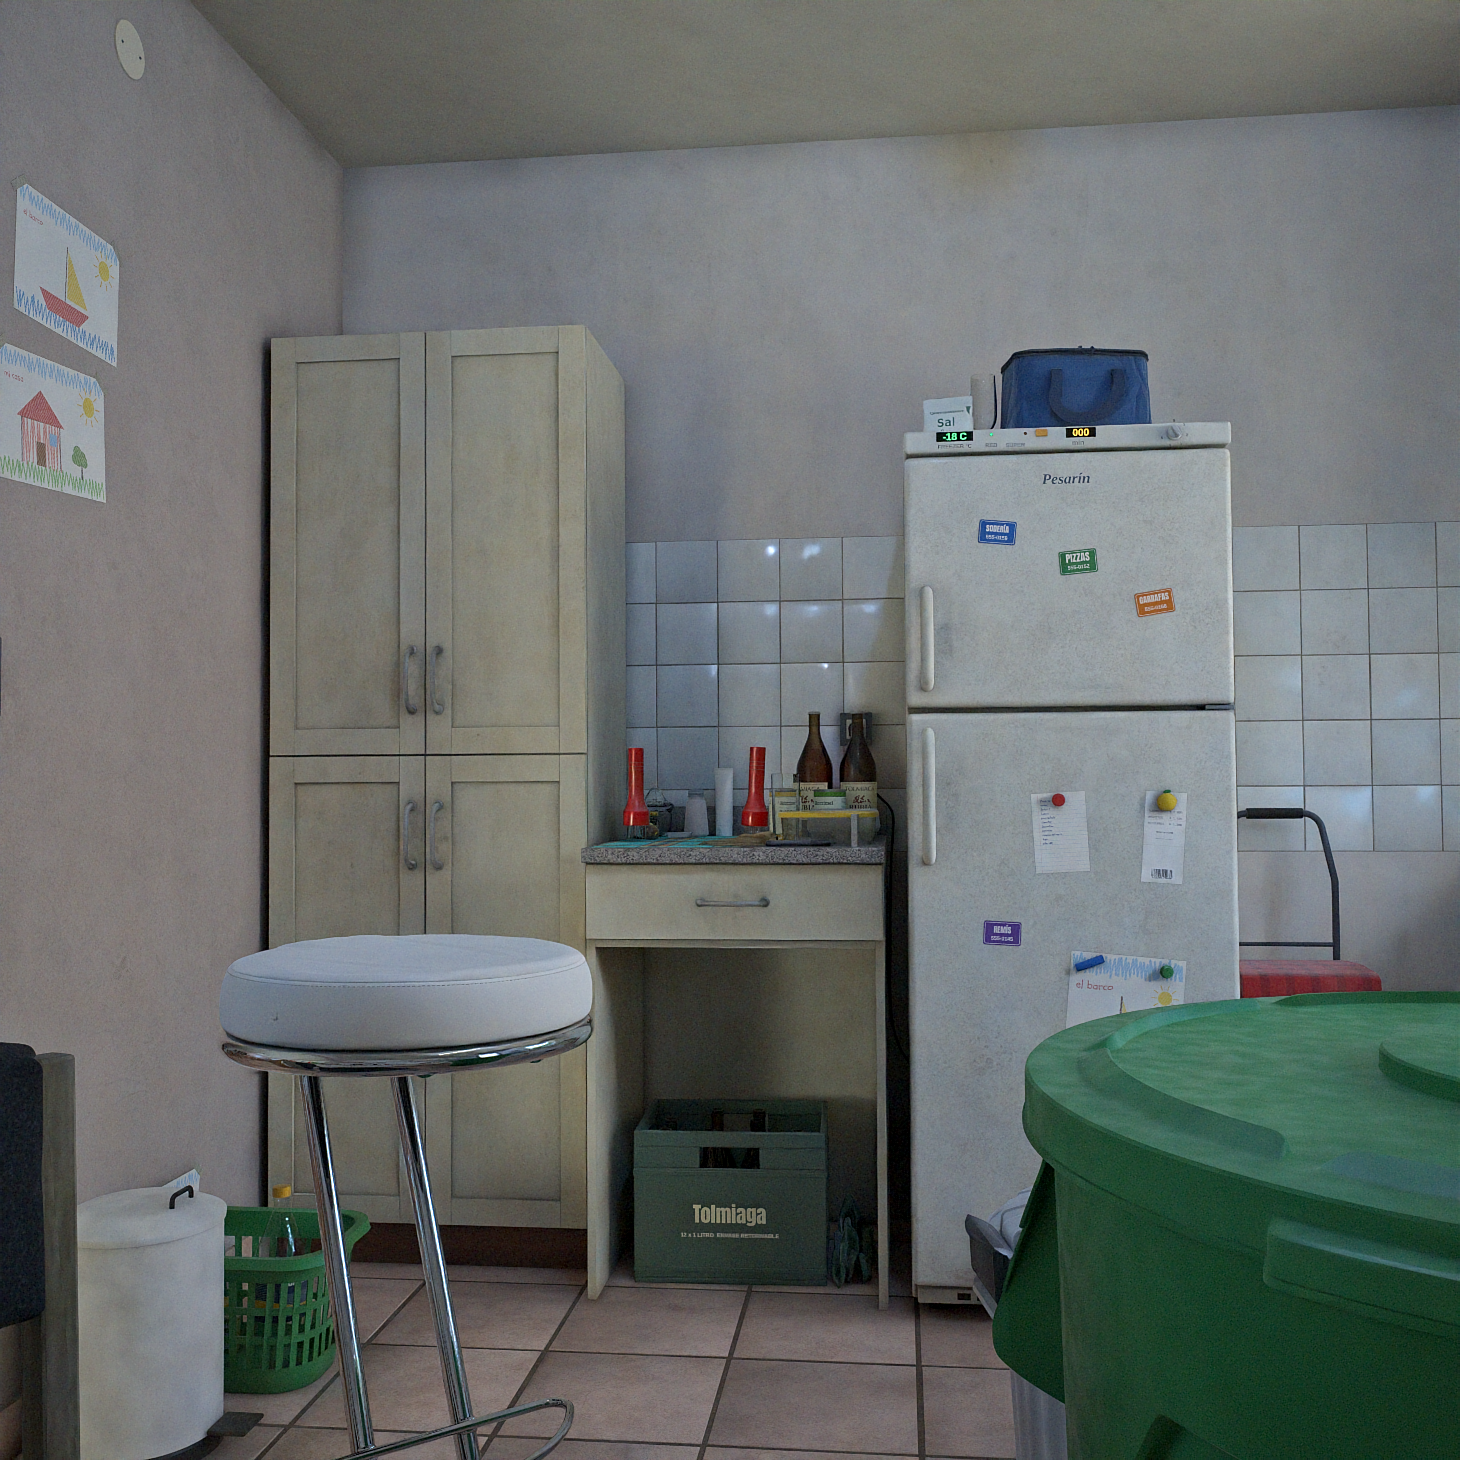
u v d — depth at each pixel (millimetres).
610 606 3273
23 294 2267
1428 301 3282
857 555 3411
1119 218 3367
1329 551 3288
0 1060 1187
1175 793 2673
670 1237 2944
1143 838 2677
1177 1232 681
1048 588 2712
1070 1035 999
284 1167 3048
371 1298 2868
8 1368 2202
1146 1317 733
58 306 2361
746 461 3450
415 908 3033
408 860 3002
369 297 3571
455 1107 3018
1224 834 2661
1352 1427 625
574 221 3517
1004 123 3366
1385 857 3255
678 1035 3393
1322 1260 590
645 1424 2301
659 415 3478
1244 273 3331
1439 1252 580
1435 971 3235
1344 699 3274
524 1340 2648
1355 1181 639
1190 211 3349
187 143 2800
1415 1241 588
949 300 3407
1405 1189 625
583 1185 2974
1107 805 2687
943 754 2725
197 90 2843
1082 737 2696
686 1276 2939
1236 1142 700
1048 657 2708
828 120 3345
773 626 3428
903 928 3373
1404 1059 839
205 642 2852
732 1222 2934
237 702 2987
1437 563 3261
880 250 3429
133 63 2595
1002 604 2721
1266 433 3314
